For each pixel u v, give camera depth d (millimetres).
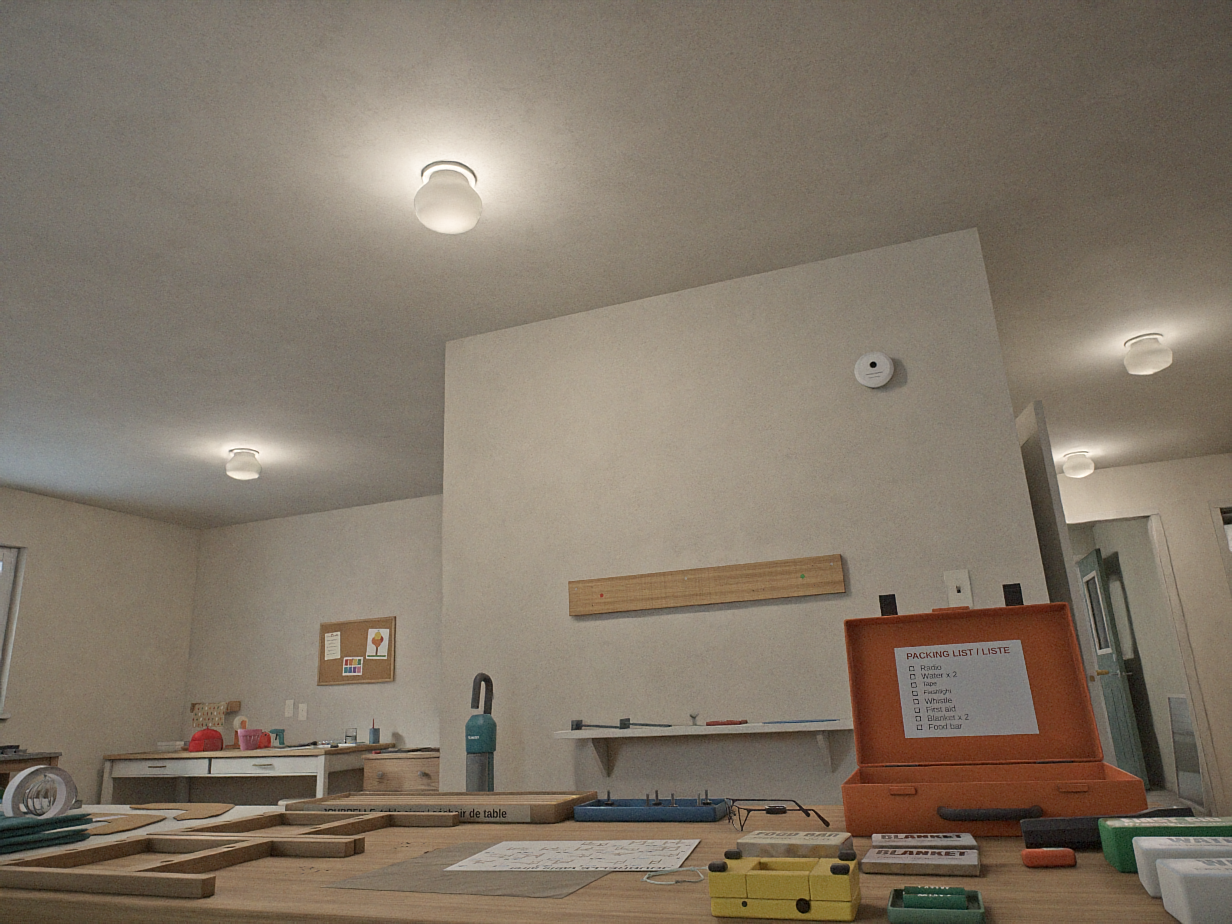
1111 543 7545
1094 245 2862
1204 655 5434
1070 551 3082
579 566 2914
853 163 2357
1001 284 3114
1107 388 4289
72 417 4001
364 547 5877
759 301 2924
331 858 1085
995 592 2419
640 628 2777
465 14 1785
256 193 2361
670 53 1922
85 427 4144
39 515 5284
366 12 1766
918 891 697
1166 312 3418
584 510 2962
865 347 2745
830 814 1269
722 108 2111
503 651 2935
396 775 4865
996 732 1290
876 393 2693
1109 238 2820
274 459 4808
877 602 2529
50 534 5335
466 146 2209
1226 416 4856
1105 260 2968
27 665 5076
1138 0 1824
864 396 2705
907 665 1386
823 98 2092
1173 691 6229
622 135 2195
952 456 2558
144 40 1806
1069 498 5964
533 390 3167
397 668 5531
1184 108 2182
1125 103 2155
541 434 3105
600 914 737
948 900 662
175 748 5599
